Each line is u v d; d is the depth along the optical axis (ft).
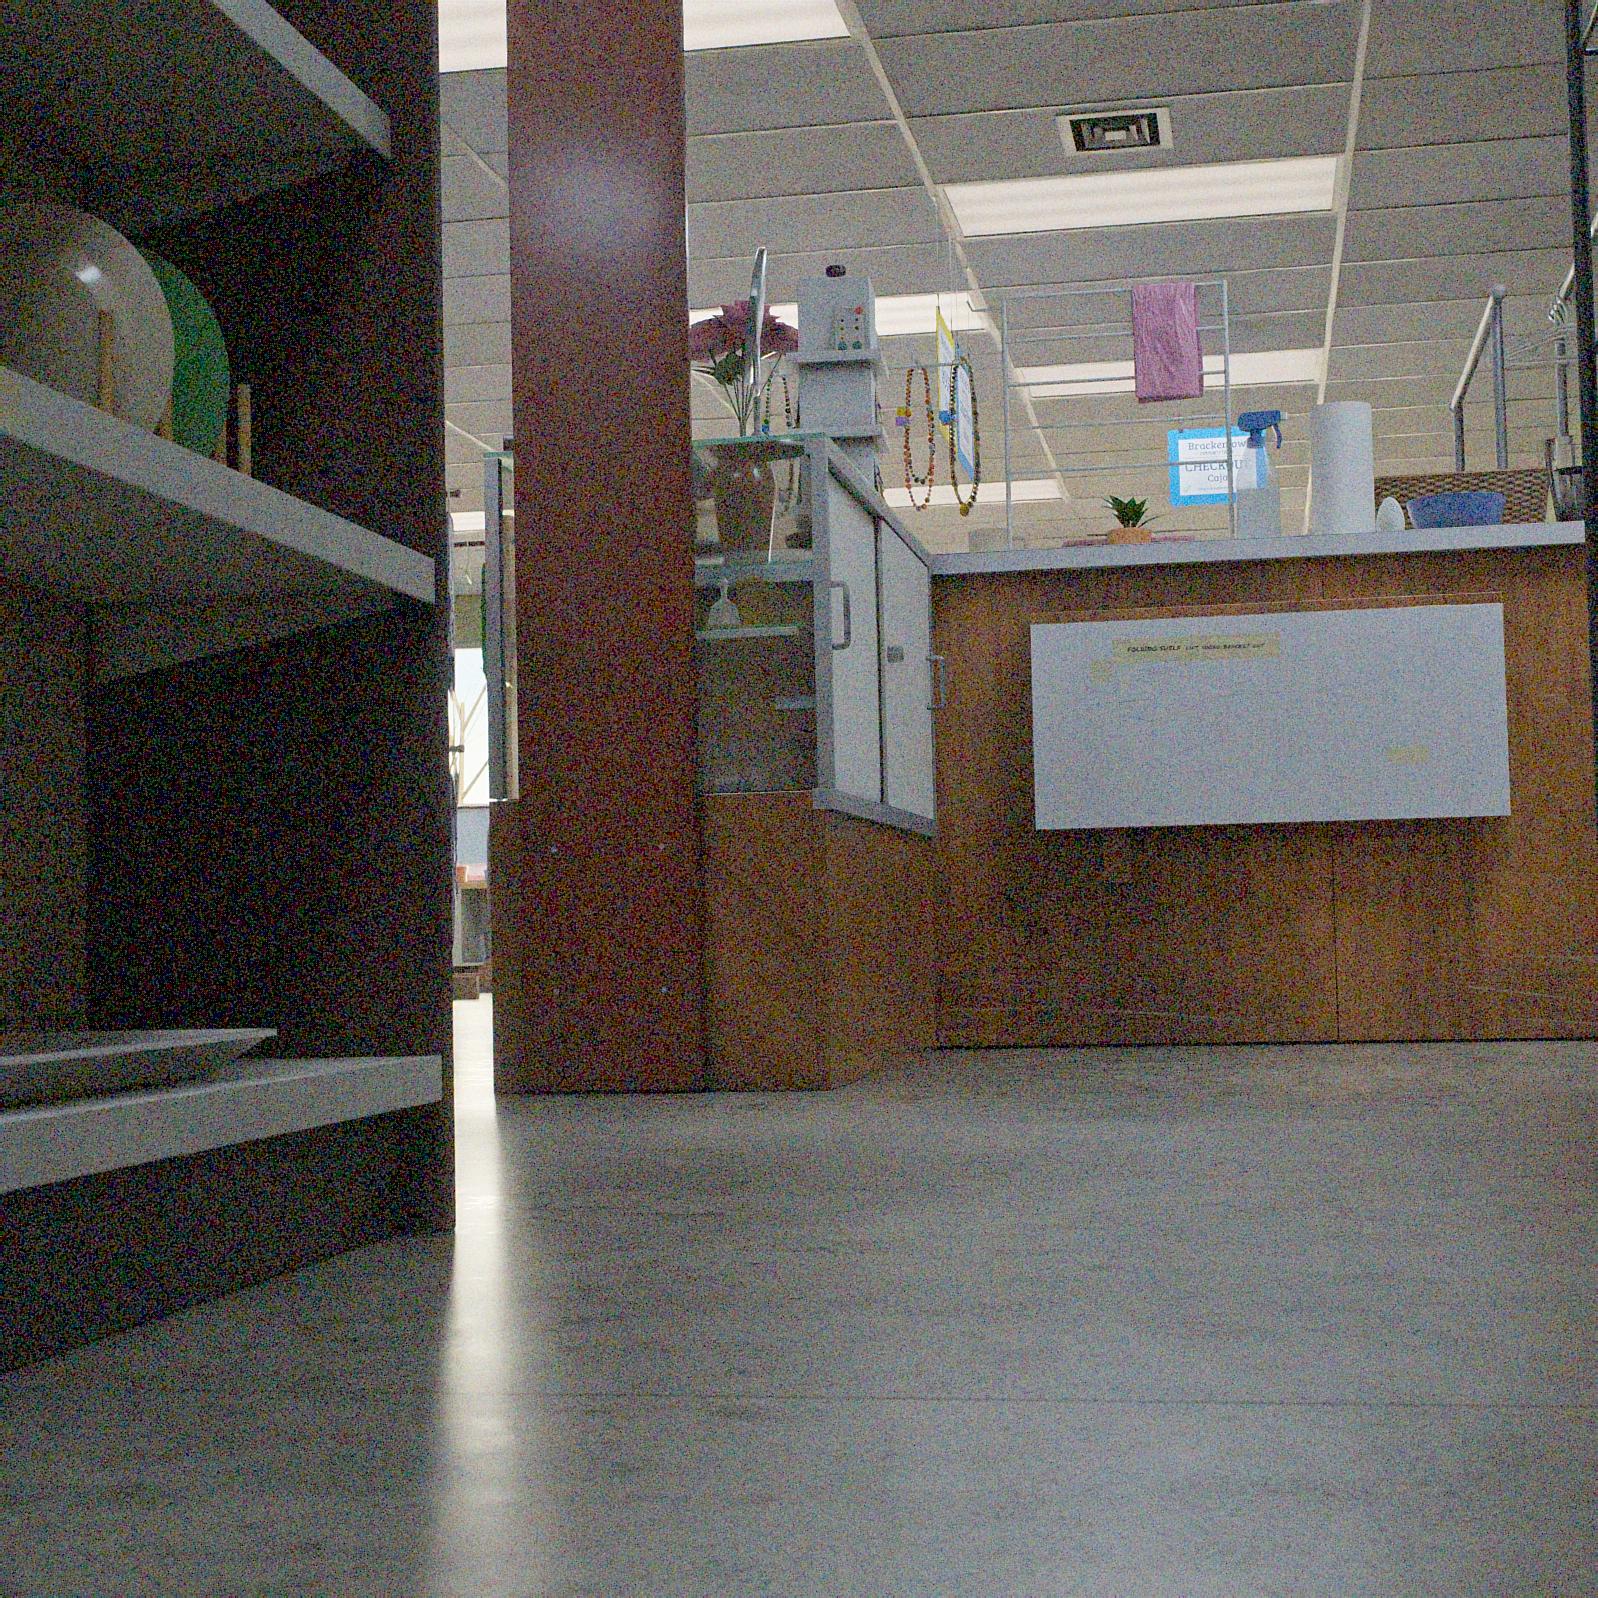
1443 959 14.479
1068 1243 5.503
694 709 11.342
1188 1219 5.908
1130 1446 3.320
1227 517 44.022
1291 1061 12.784
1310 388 33.603
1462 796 14.303
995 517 43.432
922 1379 3.856
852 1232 5.798
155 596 6.078
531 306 11.585
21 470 4.463
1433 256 27.107
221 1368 4.103
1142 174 23.990
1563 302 20.221
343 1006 6.069
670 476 11.418
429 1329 4.471
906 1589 2.619
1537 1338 4.109
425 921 6.041
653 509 11.425
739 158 23.167
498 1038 11.500
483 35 19.938
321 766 6.111
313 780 6.113
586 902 11.387
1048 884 14.928
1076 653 14.775
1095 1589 2.602
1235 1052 13.845
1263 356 31.739
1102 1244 5.472
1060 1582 2.633
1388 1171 6.954
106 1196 4.481
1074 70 20.998
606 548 11.457
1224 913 14.726
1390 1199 6.242
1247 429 15.200
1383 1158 7.345
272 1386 3.923
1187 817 14.586
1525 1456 3.203
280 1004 6.099
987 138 22.746
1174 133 22.718
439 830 6.046
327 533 5.370
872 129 22.426
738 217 25.053
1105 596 14.954
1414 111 22.264
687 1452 3.345
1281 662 14.547
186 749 6.180
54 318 5.005
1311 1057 13.133
